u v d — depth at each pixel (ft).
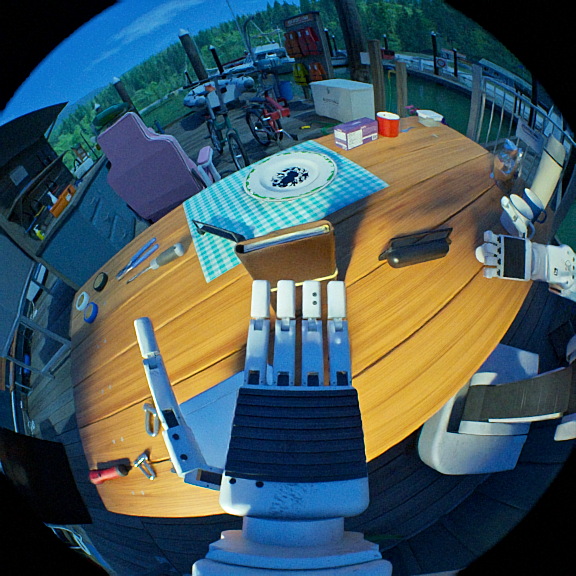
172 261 1.688
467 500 1.327
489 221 1.175
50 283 8.333
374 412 0.894
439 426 1.611
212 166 4.504
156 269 1.700
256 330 0.551
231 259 1.527
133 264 1.762
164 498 0.807
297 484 0.261
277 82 9.776
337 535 0.167
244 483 0.262
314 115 8.363
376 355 1.022
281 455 0.303
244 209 1.760
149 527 2.091
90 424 1.163
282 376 0.477
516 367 1.474
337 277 1.277
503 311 0.881
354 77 6.833
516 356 1.534
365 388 0.961
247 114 6.454
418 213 1.360
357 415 0.353
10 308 2.254
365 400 0.933
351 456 0.287
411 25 52.022
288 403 0.384
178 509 0.763
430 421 1.863
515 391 0.888
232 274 1.465
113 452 1.000
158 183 3.579
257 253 0.776
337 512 0.213
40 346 5.969
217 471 0.295
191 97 10.255
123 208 6.112
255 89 14.869
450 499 1.573
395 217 1.386
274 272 0.891
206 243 1.674
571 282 0.376
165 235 1.897
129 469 0.925
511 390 0.944
